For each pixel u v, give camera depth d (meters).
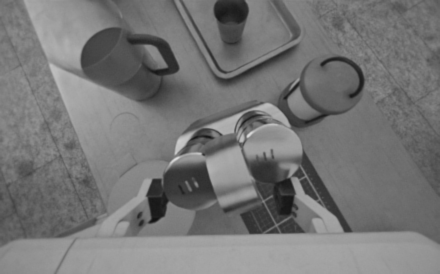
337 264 0.092
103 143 0.475
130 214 0.123
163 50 0.349
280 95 0.489
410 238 0.102
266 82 0.502
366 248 0.098
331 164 0.466
